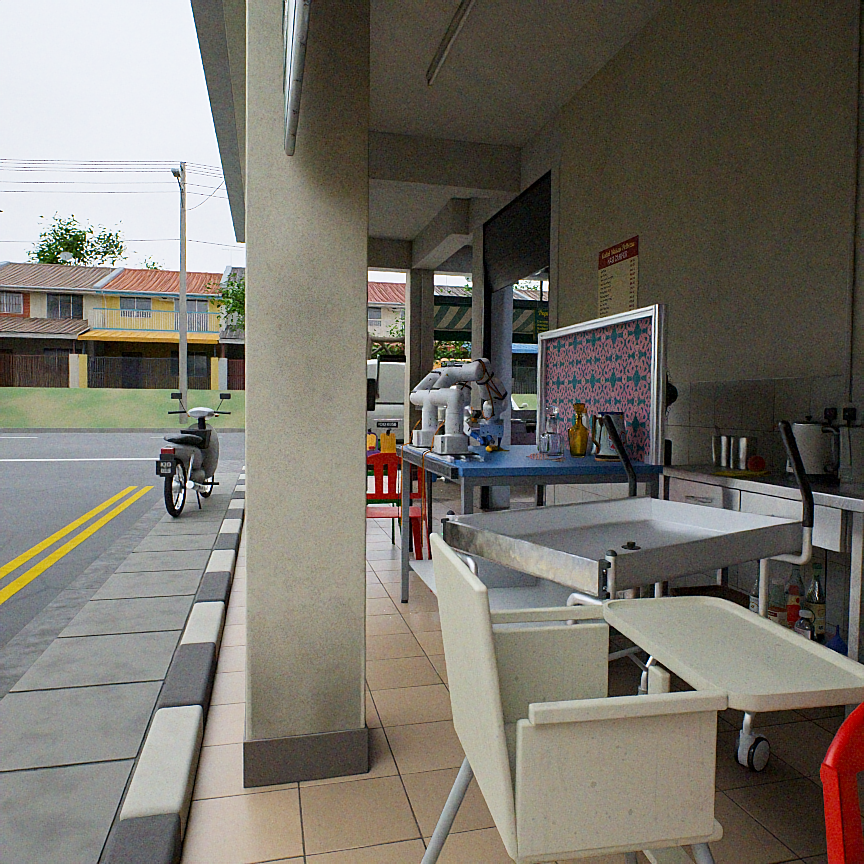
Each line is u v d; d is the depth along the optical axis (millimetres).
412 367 9417
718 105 3305
